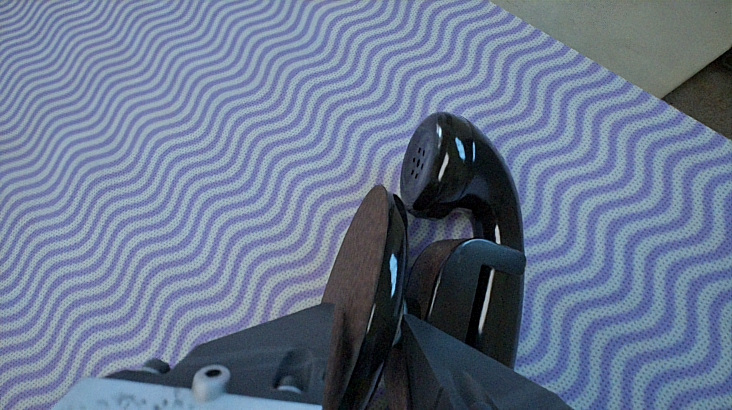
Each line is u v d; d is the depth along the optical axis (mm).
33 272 223
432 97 222
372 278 102
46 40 295
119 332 202
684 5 771
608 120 200
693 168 185
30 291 219
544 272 179
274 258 203
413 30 242
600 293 172
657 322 165
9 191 247
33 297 217
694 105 1085
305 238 204
